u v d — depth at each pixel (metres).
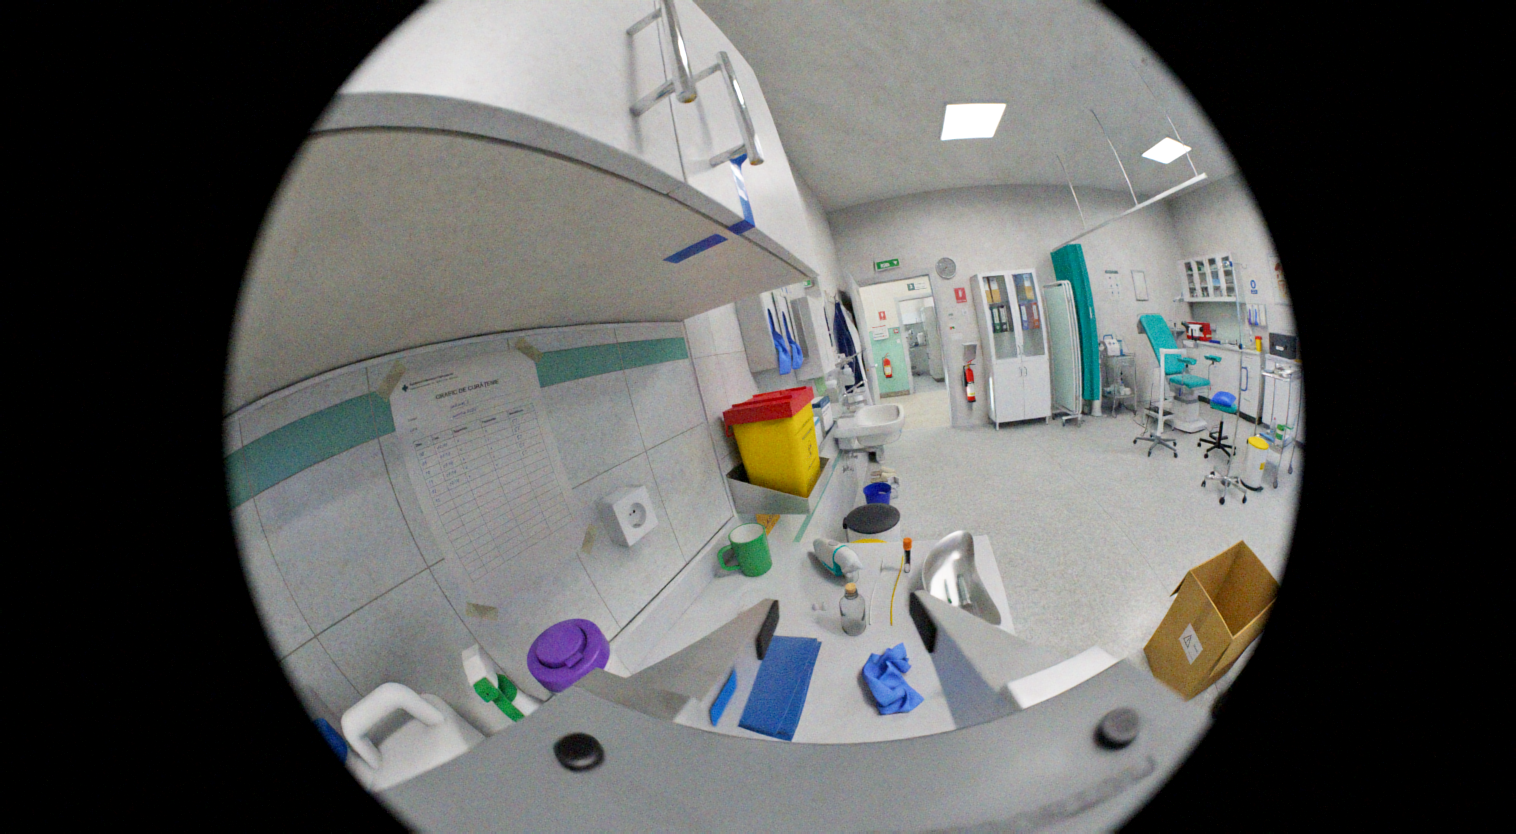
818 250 2.381
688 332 0.672
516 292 0.217
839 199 3.096
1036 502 1.635
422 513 0.182
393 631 0.100
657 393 0.567
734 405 0.748
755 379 0.958
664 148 0.139
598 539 0.405
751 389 0.926
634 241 0.220
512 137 0.062
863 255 3.476
